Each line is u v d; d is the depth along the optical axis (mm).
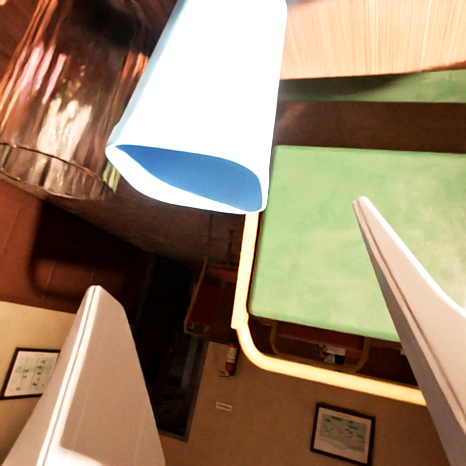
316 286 670
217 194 197
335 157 700
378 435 3916
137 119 144
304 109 1531
